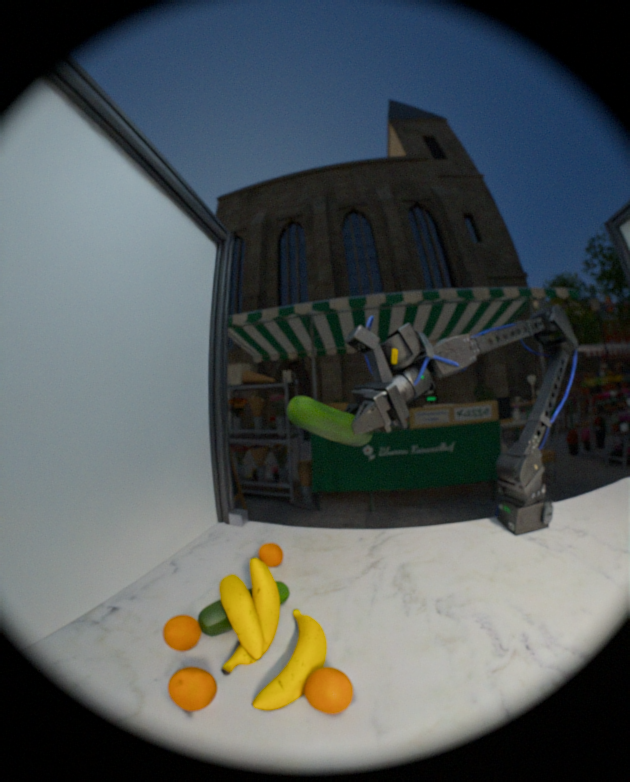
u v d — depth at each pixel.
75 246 0.241
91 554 0.219
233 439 2.803
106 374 0.313
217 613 0.209
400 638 0.188
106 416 0.306
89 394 0.279
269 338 3.640
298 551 0.431
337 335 3.567
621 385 1.892
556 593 0.159
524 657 0.098
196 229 0.552
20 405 0.173
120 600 0.218
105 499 0.274
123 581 0.251
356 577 0.333
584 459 2.021
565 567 0.194
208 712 0.088
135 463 0.349
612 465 1.526
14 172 0.114
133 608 0.211
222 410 0.592
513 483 0.401
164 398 0.444
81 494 0.236
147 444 0.384
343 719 0.090
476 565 0.293
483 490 2.179
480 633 0.158
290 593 0.300
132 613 0.201
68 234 0.225
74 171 0.202
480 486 2.300
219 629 0.194
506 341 0.401
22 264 0.166
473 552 0.332
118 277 0.332
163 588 0.275
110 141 0.245
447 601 0.233
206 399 0.589
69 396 0.245
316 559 0.399
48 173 0.163
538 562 0.237
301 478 2.566
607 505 0.272
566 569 0.190
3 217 0.123
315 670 0.136
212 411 0.588
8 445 0.150
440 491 2.420
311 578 0.340
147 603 0.231
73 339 0.255
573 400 3.788
